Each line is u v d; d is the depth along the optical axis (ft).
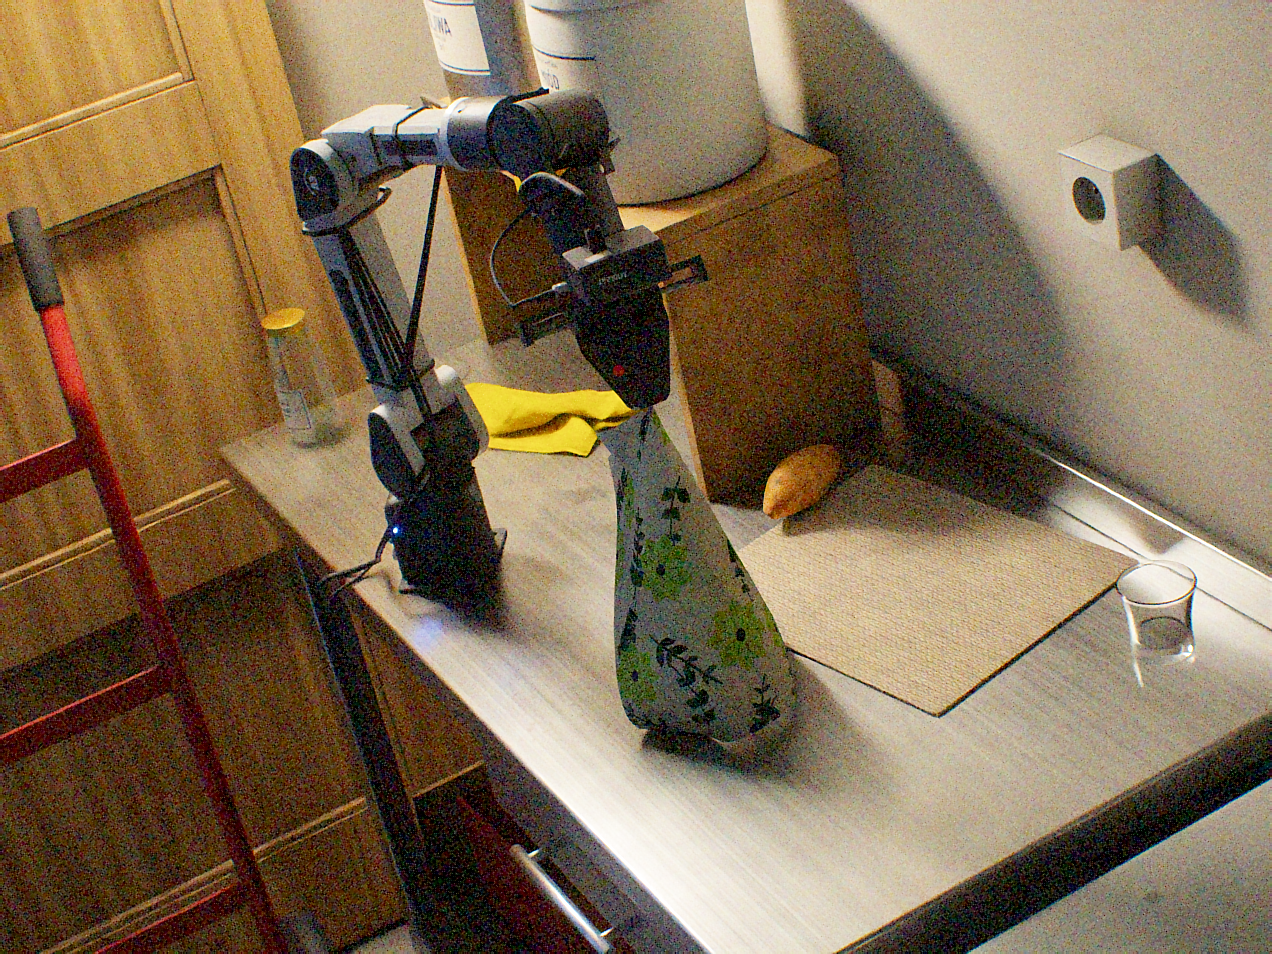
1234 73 5.218
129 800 9.148
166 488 8.741
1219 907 5.094
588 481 7.258
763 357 6.895
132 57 8.084
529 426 7.591
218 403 8.720
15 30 7.852
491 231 8.104
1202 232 5.562
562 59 6.563
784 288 6.842
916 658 6.063
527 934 8.606
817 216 6.807
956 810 5.509
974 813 5.487
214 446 8.776
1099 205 5.741
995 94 6.117
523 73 7.254
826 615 6.322
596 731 6.081
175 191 8.337
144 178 8.216
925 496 6.759
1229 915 5.066
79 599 8.679
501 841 8.380
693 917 5.362
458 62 7.330
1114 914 5.141
